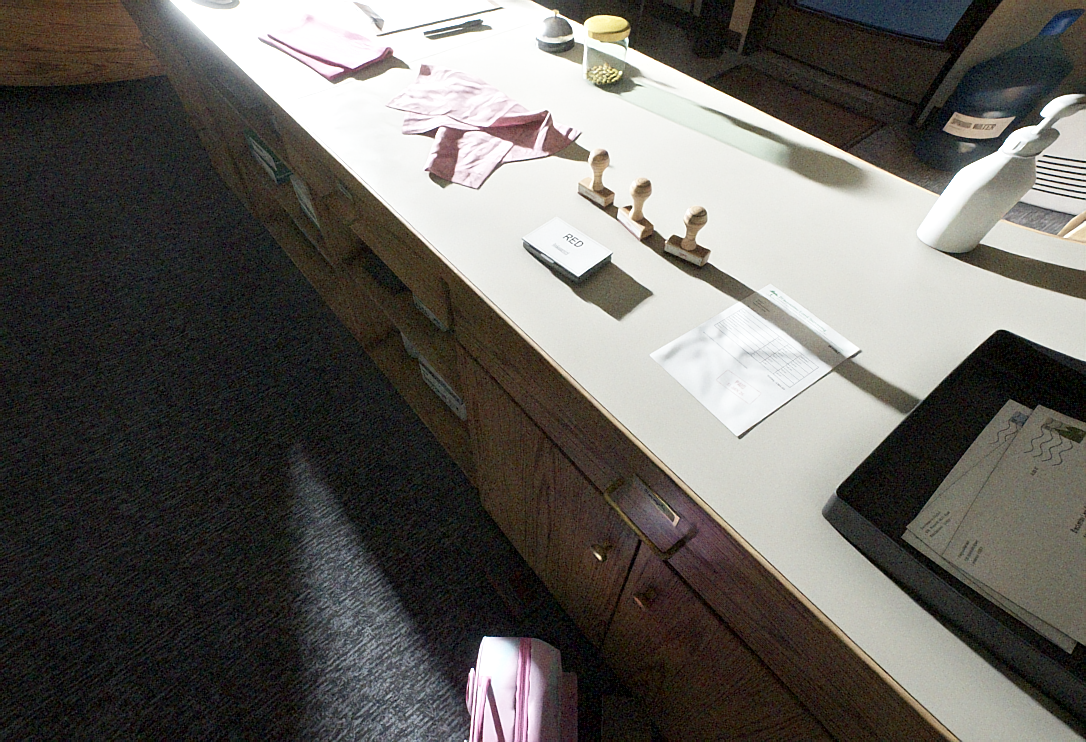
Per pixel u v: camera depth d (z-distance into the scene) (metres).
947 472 0.587
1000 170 0.725
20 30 2.722
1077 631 0.499
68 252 2.248
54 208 2.415
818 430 0.622
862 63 3.061
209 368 1.893
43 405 1.799
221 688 1.309
